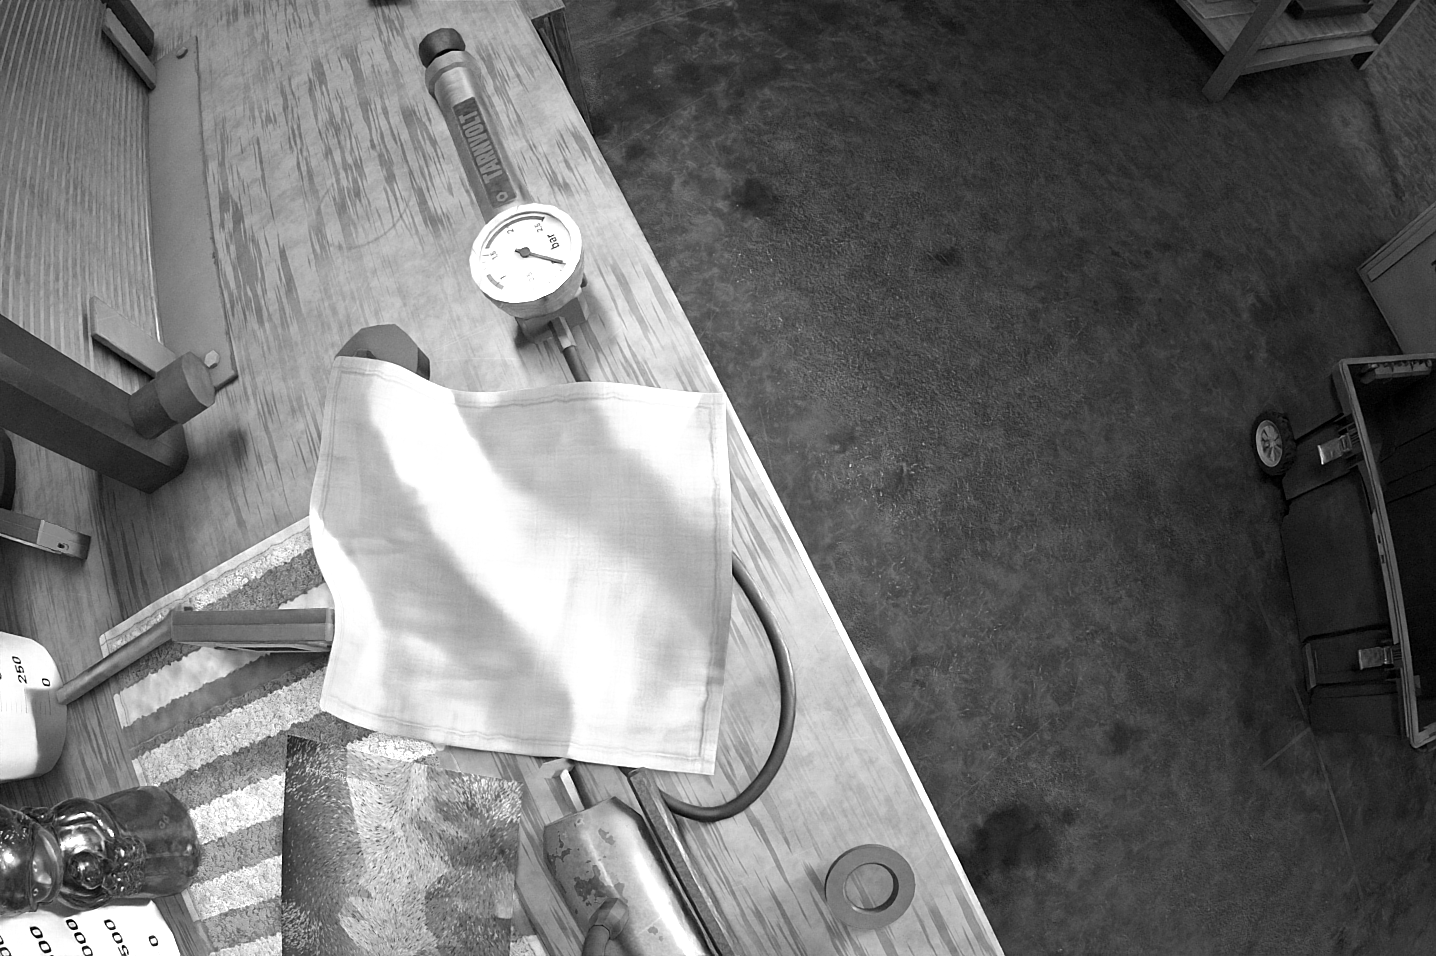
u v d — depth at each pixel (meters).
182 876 0.400
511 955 0.418
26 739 0.393
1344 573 1.174
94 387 0.367
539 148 0.526
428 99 0.538
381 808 0.434
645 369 0.493
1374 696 1.095
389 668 0.450
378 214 0.517
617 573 0.467
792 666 0.454
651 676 0.456
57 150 0.374
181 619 0.396
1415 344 1.410
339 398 0.441
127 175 0.486
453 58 0.500
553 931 0.426
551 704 0.447
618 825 0.397
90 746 0.438
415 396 0.455
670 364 0.493
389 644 0.453
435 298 0.503
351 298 0.503
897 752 0.449
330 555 0.435
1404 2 1.341
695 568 0.464
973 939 0.426
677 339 0.497
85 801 0.338
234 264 0.511
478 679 0.454
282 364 0.494
